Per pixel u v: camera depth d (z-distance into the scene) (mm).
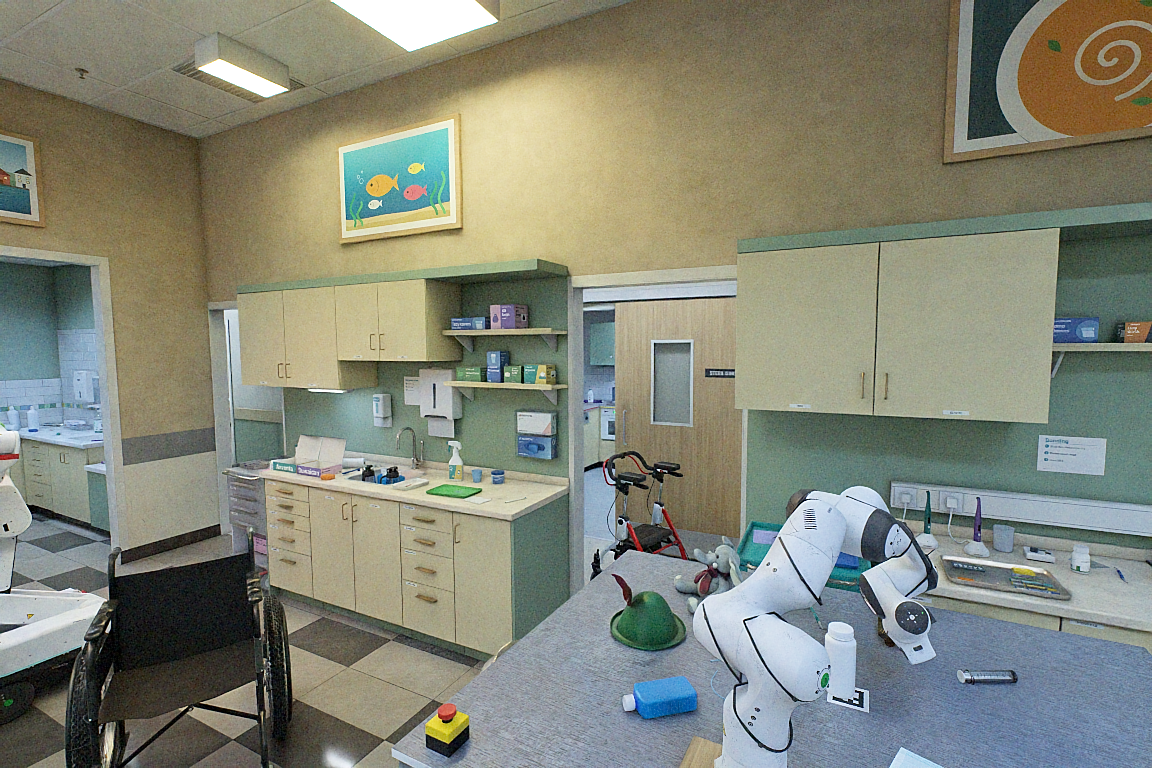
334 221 4044
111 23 3065
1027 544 2256
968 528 2346
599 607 1806
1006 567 2031
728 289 4075
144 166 4408
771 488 2724
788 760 1137
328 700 2665
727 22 2669
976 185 2263
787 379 2337
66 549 4682
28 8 2926
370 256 3899
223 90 3843
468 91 3406
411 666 2945
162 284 4547
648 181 2911
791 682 842
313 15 2999
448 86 3474
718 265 2773
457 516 2915
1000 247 1970
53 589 3907
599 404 7719
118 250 4271
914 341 2113
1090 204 2104
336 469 3605
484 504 2894
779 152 2603
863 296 2182
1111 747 1169
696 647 1564
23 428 5995
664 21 2811
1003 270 1971
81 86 3800
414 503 3024
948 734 1210
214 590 2339
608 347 7789
